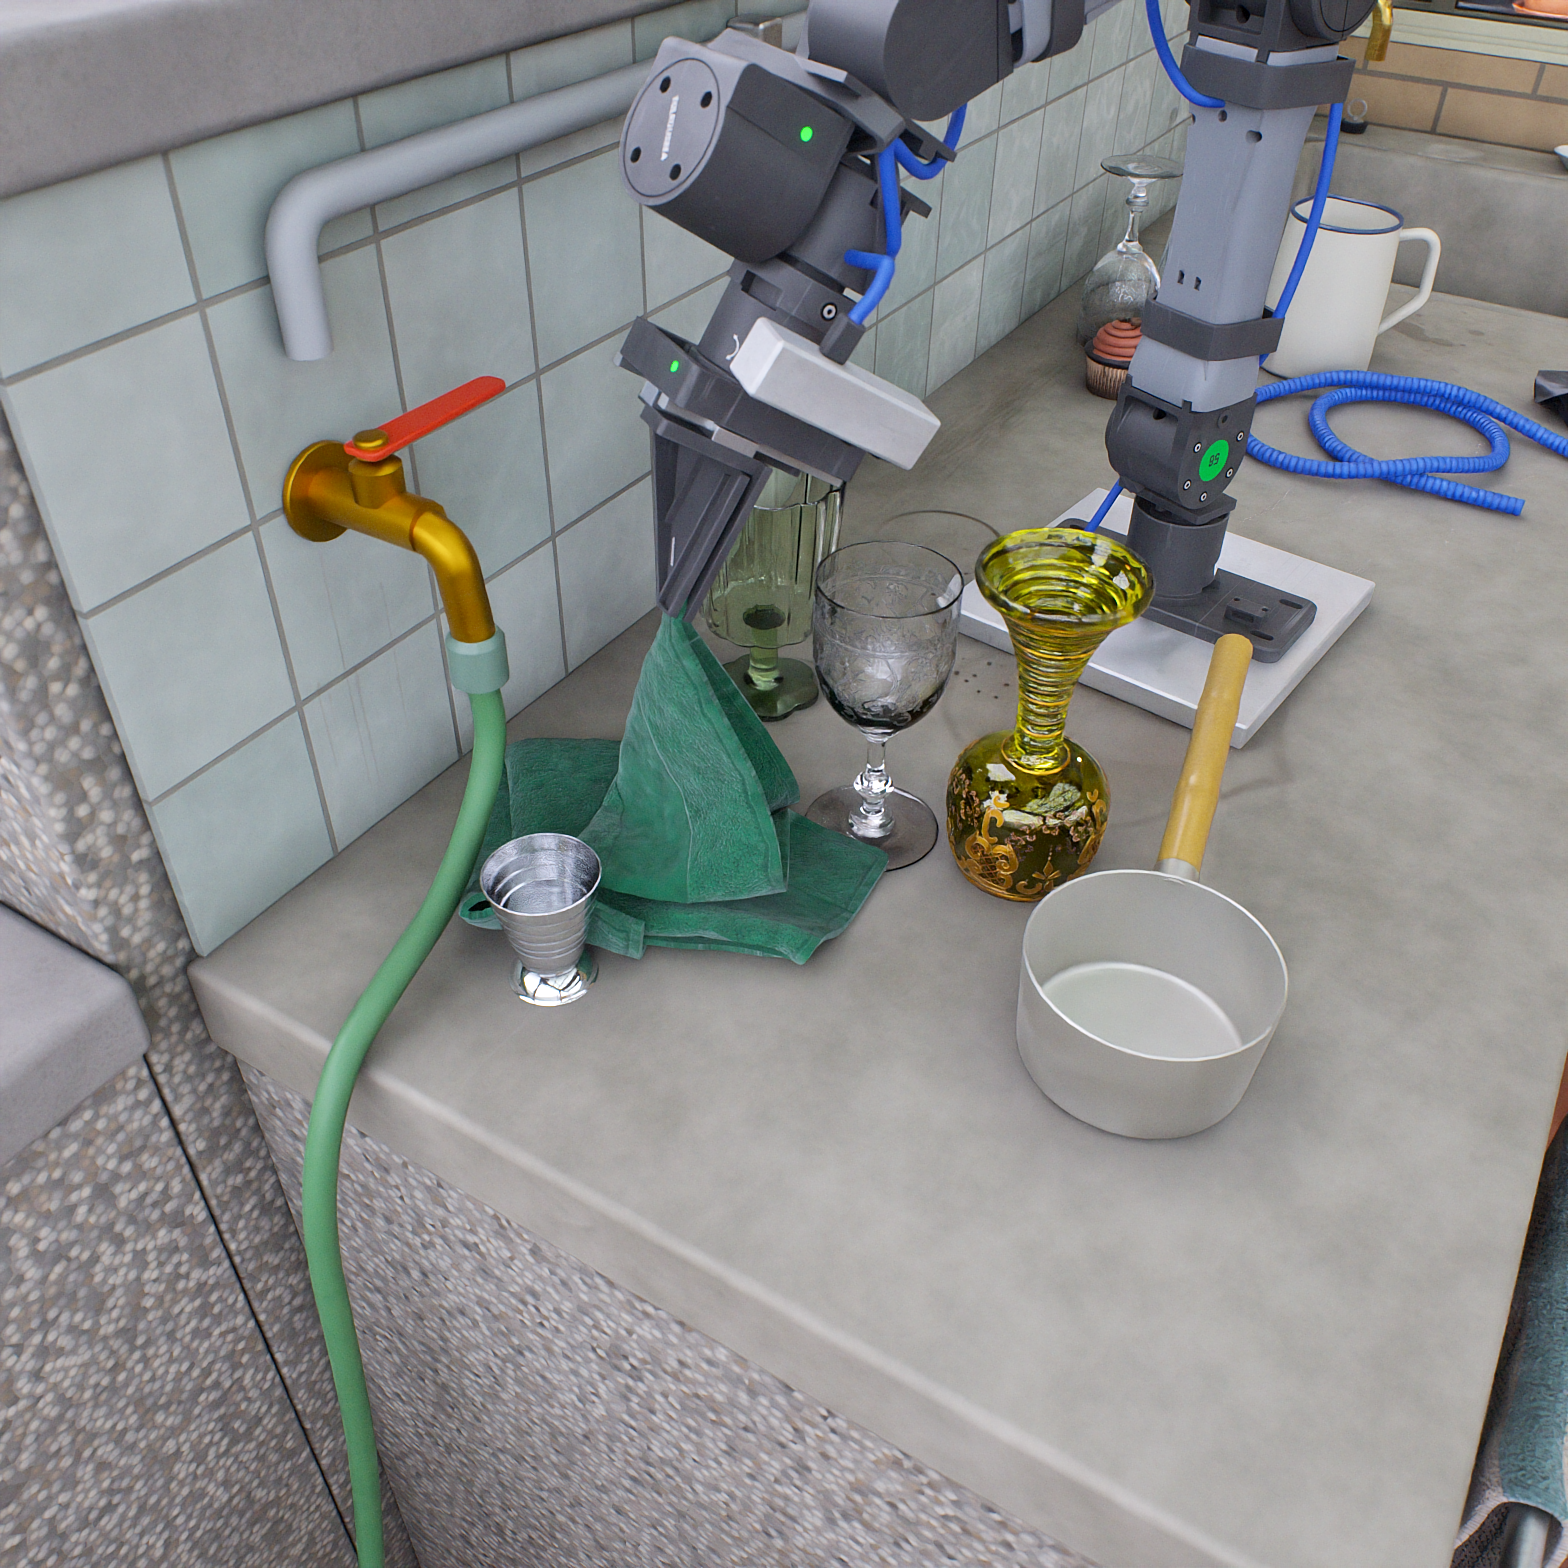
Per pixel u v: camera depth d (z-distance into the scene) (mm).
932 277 1149
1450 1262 576
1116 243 1520
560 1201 609
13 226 488
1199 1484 504
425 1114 634
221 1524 897
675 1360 661
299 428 631
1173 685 861
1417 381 1203
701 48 538
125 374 546
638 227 793
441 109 638
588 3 681
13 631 554
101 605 573
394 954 659
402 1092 638
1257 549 993
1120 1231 585
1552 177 1789
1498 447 1135
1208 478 855
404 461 697
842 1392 567
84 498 550
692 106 536
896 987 689
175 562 598
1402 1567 483
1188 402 811
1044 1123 627
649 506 903
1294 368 1256
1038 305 1381
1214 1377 536
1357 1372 538
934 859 762
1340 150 1886
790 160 550
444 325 688
